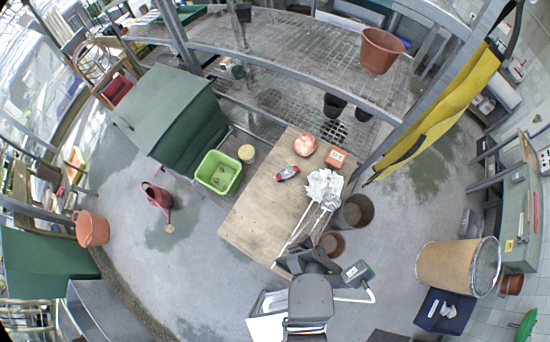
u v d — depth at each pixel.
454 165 1.491
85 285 0.777
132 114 0.718
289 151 0.769
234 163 0.921
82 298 0.625
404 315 1.023
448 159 1.517
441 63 1.837
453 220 1.289
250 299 1.154
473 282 0.554
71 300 0.601
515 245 0.488
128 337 0.701
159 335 0.957
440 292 0.928
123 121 0.655
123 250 1.246
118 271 1.161
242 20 0.726
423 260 1.104
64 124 1.783
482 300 0.709
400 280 1.152
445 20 0.189
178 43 0.745
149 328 0.972
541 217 0.395
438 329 0.821
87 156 1.639
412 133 0.587
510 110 1.067
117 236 1.292
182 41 0.706
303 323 0.209
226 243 1.312
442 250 0.960
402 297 1.092
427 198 1.386
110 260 1.192
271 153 0.768
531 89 0.658
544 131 0.503
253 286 1.193
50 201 1.106
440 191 1.402
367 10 1.814
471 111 1.783
